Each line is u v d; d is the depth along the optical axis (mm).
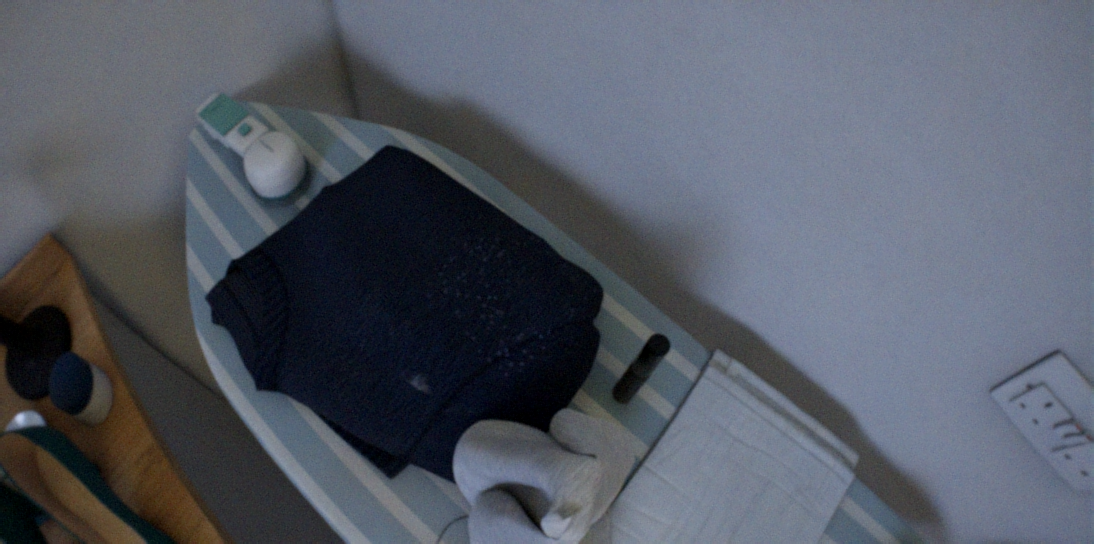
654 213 522
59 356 437
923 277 338
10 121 367
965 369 349
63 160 451
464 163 569
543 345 424
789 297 463
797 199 386
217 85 607
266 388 429
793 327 484
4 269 442
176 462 448
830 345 461
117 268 631
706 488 435
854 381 466
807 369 508
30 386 415
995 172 242
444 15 529
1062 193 208
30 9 326
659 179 484
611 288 519
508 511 327
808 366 504
